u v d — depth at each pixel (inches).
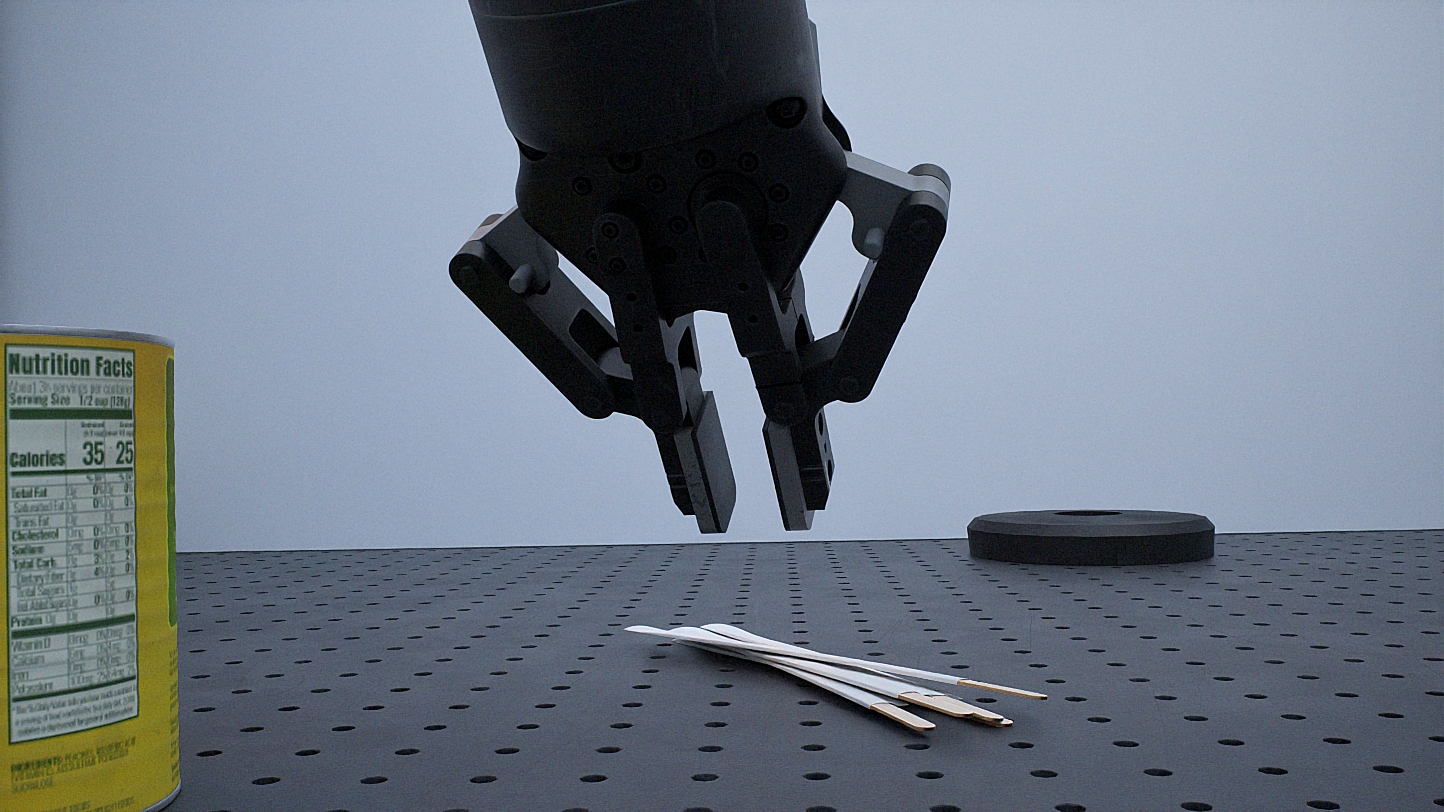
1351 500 33.23
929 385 33.80
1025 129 33.83
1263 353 33.42
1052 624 18.80
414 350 34.46
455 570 28.53
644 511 34.08
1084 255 33.69
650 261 11.79
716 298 12.07
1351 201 33.40
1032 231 33.76
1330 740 11.67
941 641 17.68
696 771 11.02
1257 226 33.49
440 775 11.07
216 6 34.92
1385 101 33.41
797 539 33.87
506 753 12.00
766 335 11.91
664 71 9.87
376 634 19.28
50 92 35.08
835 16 34.13
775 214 11.43
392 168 34.59
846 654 16.66
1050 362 33.67
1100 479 33.54
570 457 34.20
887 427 33.83
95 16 35.07
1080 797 9.98
